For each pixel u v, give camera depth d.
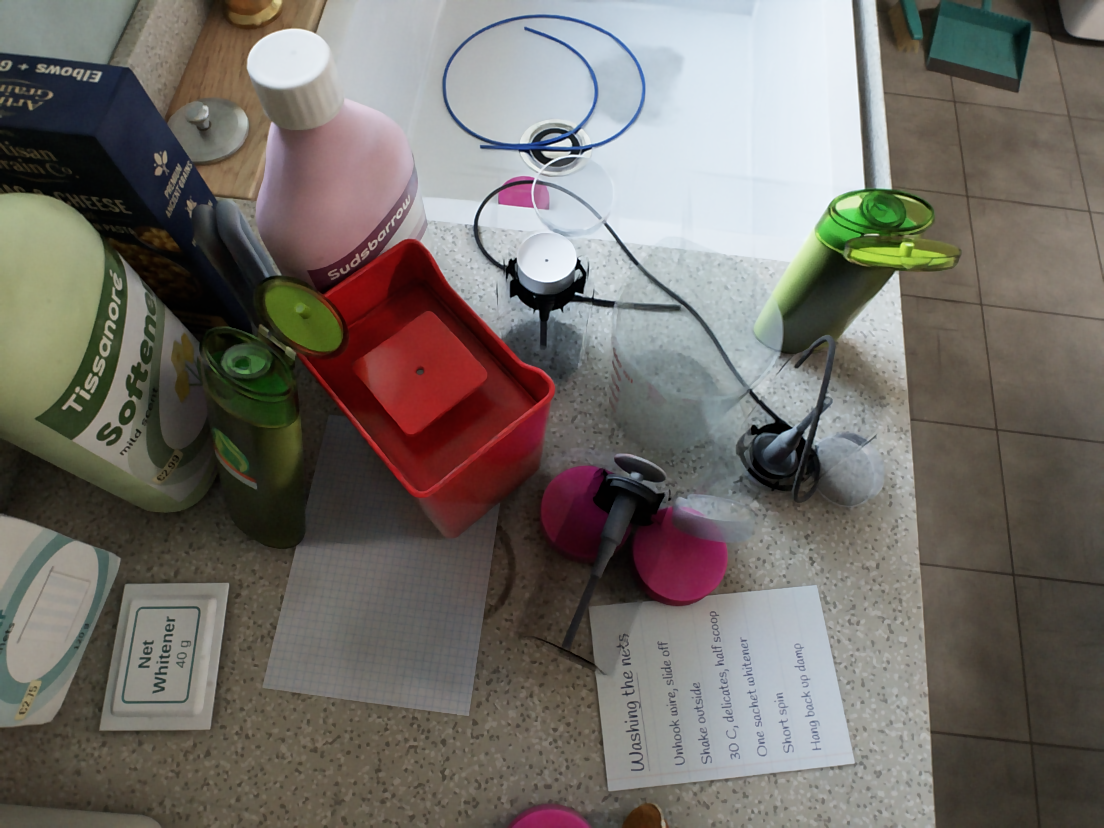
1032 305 1.609
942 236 1.673
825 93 0.643
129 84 0.343
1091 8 1.802
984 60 1.884
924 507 1.428
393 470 0.361
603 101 0.926
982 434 1.489
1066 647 1.332
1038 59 1.898
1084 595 1.369
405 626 0.450
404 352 0.394
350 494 0.480
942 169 1.747
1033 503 1.436
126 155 0.350
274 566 0.462
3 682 0.375
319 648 0.443
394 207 0.399
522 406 0.407
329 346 0.370
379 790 0.416
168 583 0.451
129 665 0.427
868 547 0.476
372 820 0.410
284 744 0.424
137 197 0.366
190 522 0.471
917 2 1.965
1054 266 1.650
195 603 0.441
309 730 0.427
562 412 0.507
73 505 0.473
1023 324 1.590
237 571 0.460
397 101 0.836
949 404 1.513
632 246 0.560
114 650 0.434
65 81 0.338
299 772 0.418
